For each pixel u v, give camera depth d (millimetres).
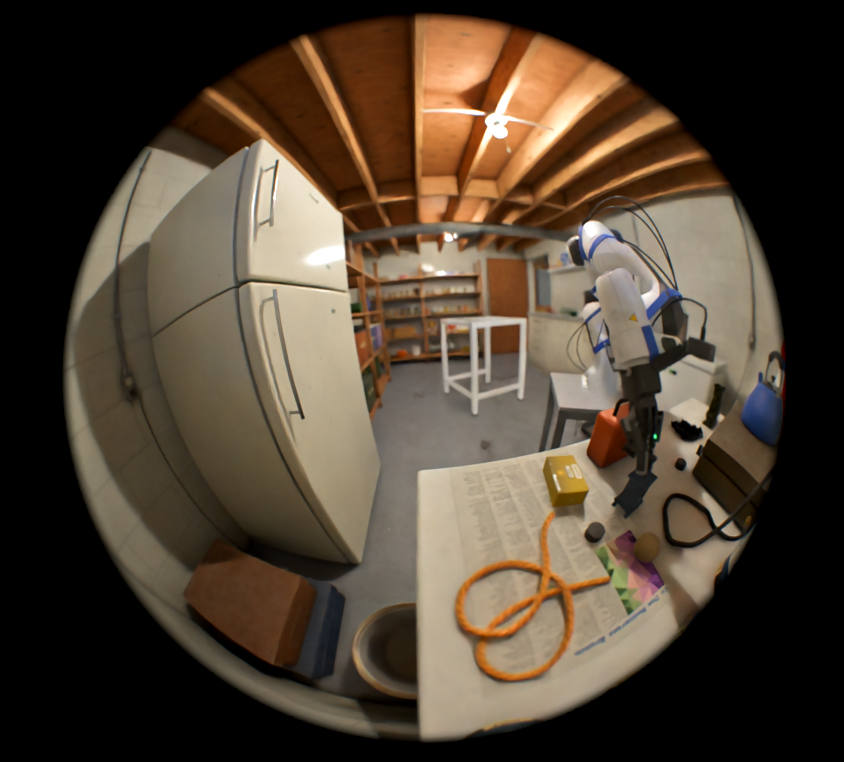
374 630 325
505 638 106
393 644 365
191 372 408
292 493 551
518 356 4027
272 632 196
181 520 361
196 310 352
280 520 615
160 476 337
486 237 3126
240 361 407
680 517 130
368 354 2188
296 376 554
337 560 714
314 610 392
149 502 228
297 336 568
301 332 592
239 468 525
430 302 4061
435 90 420
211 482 570
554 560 193
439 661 90
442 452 1579
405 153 1058
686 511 129
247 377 421
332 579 650
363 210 2003
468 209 2219
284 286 491
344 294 995
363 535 844
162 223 210
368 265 3780
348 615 484
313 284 671
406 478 1342
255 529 669
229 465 524
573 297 2548
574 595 130
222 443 492
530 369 3214
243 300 361
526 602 142
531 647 84
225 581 293
